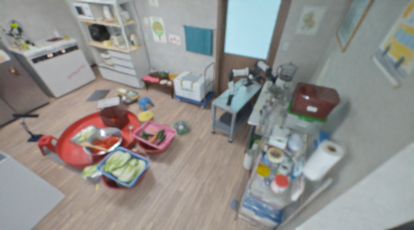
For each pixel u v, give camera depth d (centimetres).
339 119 105.9
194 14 260.8
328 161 80.8
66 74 342.8
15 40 287.9
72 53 341.2
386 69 74.7
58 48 320.0
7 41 305.1
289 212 142.3
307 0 194.9
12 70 269.9
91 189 203.5
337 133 102.2
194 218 180.7
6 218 150.0
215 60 293.9
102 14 313.7
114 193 200.1
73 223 176.2
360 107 86.2
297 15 207.4
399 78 65.1
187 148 251.6
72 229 172.1
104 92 354.2
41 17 336.0
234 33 264.8
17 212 156.5
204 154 243.7
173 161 234.3
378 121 69.2
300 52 231.1
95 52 367.4
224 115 260.3
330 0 186.8
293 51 234.0
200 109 322.5
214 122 257.7
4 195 144.4
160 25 298.6
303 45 224.5
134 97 324.2
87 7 291.2
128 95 323.1
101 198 195.6
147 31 318.7
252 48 267.3
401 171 57.9
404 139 54.1
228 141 260.2
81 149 248.2
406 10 74.6
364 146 72.8
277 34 228.5
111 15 307.1
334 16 193.6
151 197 197.0
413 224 67.7
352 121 89.5
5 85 267.9
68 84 351.5
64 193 199.6
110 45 333.2
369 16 112.1
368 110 78.5
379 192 67.4
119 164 195.6
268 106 176.8
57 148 238.8
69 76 348.7
